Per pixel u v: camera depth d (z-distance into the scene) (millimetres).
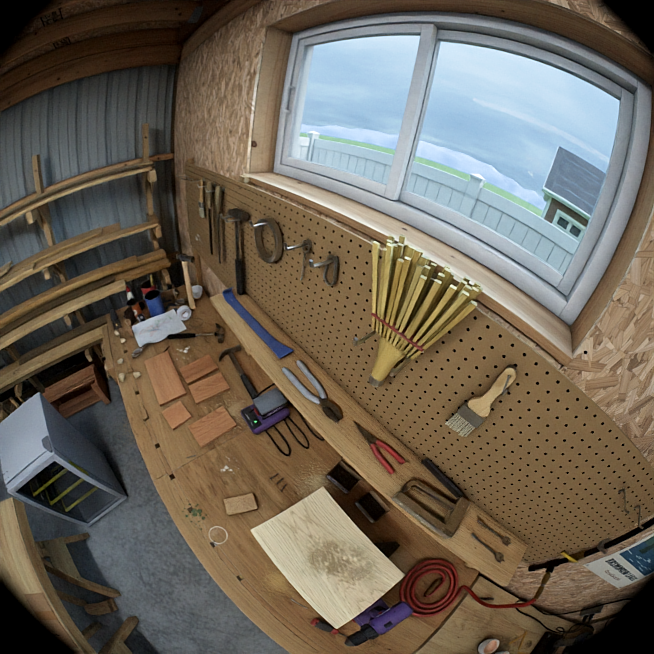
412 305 383
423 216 517
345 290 566
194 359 1171
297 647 310
